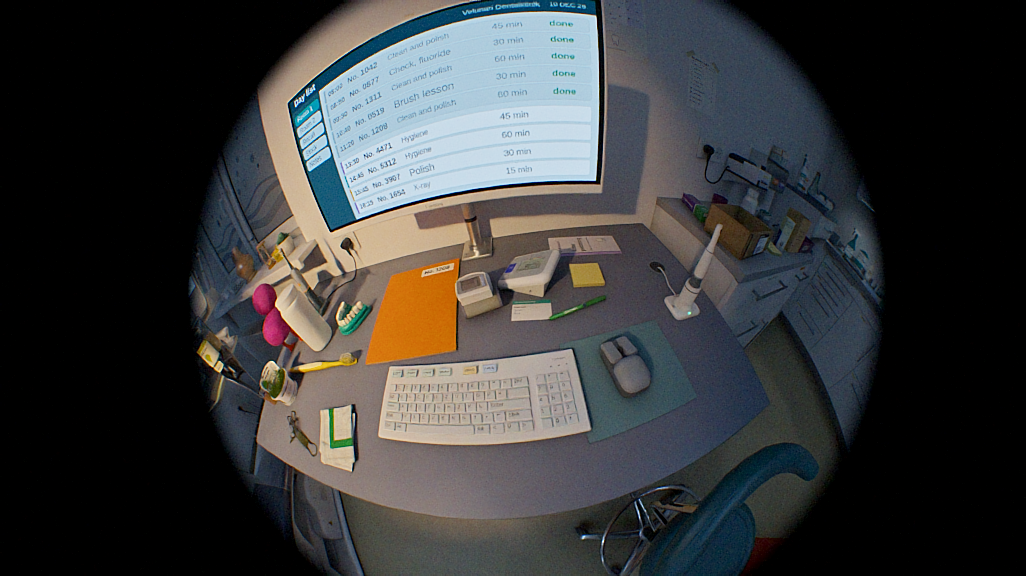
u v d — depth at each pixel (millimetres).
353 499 534
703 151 520
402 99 177
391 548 391
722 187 635
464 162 264
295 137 140
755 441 631
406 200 291
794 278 494
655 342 391
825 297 614
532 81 189
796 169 496
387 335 429
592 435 286
